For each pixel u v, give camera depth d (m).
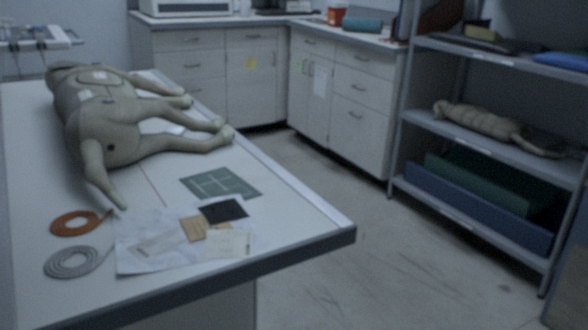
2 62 2.921
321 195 2.686
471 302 1.896
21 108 1.513
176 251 0.835
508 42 2.076
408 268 2.086
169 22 2.780
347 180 2.883
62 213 0.936
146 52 2.962
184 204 0.990
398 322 1.772
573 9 2.063
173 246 0.848
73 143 1.046
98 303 0.705
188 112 1.554
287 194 1.054
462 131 2.209
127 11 3.196
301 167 3.029
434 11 2.407
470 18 2.531
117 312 0.698
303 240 0.880
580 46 2.067
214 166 1.173
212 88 3.139
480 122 2.145
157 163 1.174
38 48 2.044
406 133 2.638
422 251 2.214
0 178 1.053
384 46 2.380
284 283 1.952
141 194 1.023
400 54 2.363
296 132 3.581
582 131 2.131
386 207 2.591
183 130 1.368
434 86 2.612
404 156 2.710
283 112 3.546
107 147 1.048
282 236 0.896
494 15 2.403
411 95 2.535
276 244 0.870
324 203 1.016
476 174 2.403
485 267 2.120
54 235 0.864
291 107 3.408
